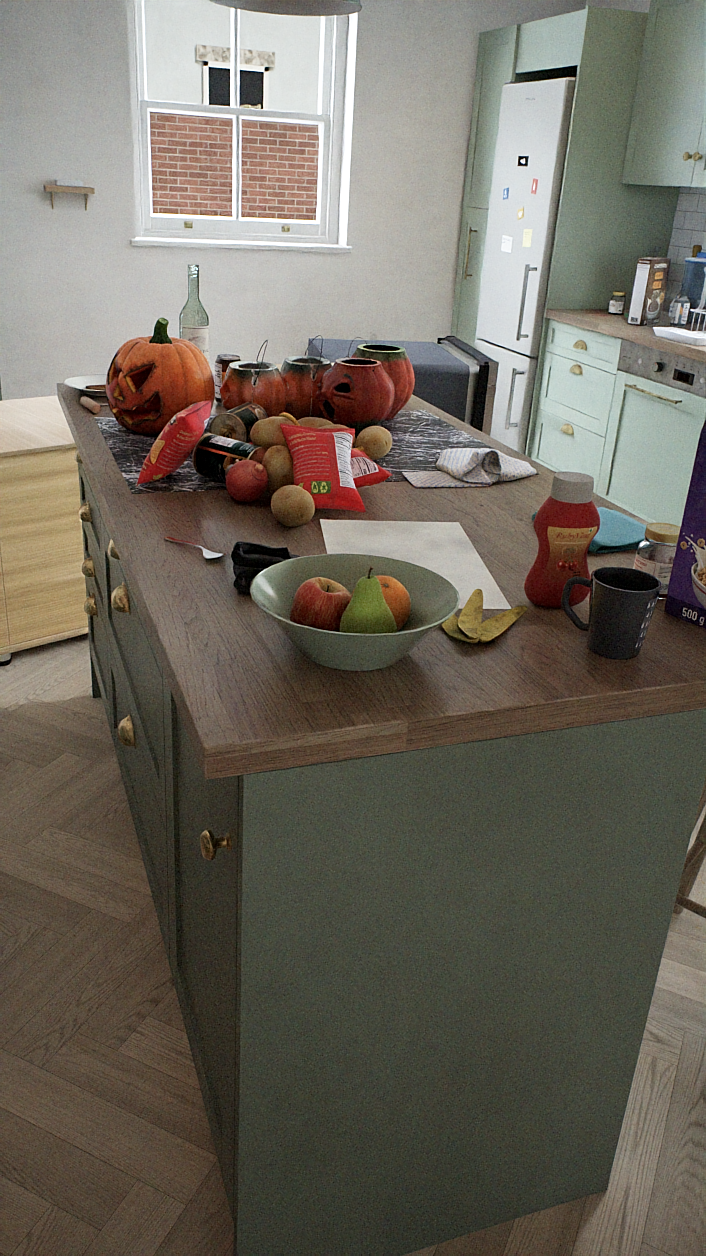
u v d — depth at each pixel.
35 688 2.918
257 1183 1.275
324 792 1.050
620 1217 1.522
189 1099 1.668
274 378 2.112
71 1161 1.556
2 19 4.344
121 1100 1.659
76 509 3.006
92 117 4.606
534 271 4.604
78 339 4.982
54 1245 1.437
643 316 4.169
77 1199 1.501
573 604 1.342
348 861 1.101
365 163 5.094
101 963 1.937
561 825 1.191
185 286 5.047
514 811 1.155
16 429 3.005
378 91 4.973
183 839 1.494
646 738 1.178
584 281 4.607
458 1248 1.464
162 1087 1.686
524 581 1.431
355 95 4.944
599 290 4.652
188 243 4.944
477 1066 1.328
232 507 1.669
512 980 1.279
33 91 4.488
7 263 4.736
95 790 2.463
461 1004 1.265
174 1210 1.493
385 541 1.554
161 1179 1.536
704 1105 1.715
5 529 2.880
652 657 1.220
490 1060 1.332
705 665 1.208
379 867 1.121
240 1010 1.141
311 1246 1.368
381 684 1.117
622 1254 1.471
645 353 3.978
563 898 1.247
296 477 1.657
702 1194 1.565
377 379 2.069
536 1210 1.519
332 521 1.629
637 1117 1.685
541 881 1.220
